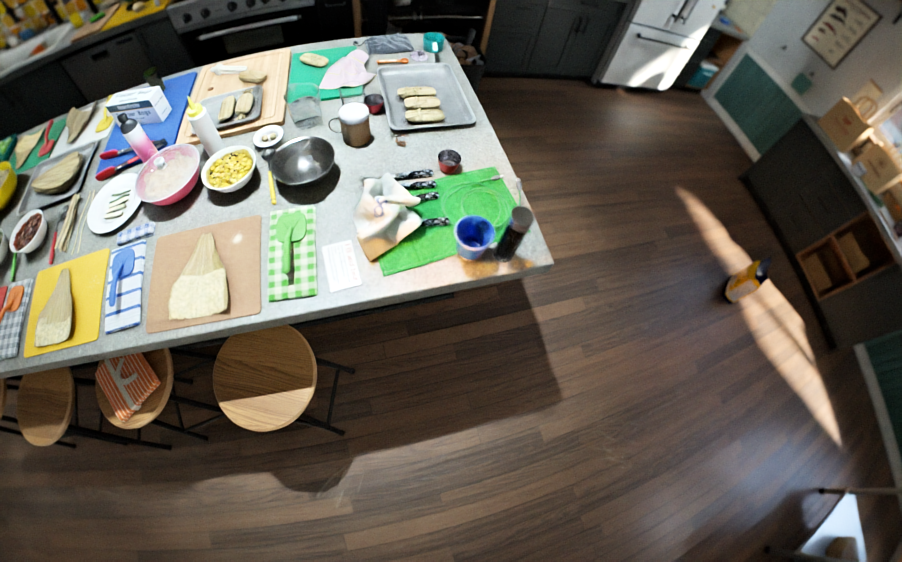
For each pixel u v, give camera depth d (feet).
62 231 2.060
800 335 6.506
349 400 4.852
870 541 4.221
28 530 2.749
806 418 5.559
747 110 8.941
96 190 2.378
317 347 5.110
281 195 2.586
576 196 7.083
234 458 4.211
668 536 4.395
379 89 3.275
